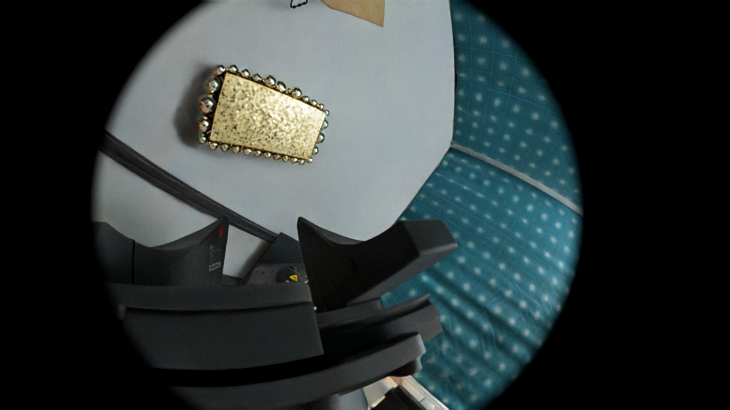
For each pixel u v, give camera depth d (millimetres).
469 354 483
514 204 634
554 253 464
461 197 763
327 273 89
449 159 857
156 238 220
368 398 184
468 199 741
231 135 194
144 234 203
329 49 251
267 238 360
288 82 246
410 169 677
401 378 2943
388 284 59
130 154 140
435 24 350
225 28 149
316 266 105
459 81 581
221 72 151
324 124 275
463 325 549
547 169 500
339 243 77
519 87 396
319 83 278
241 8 143
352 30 251
